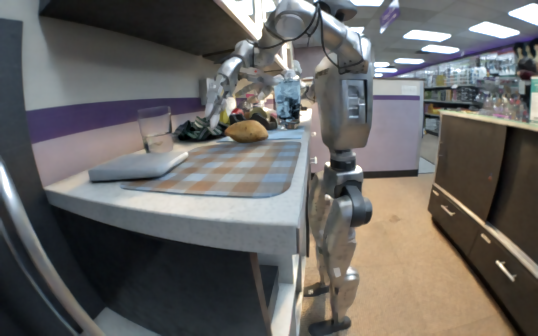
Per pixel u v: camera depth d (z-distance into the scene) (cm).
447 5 222.8
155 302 21.3
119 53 38.5
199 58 77.2
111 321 25.6
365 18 336.8
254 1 59.4
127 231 17.7
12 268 12.7
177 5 32.9
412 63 759.4
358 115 51.8
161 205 17.0
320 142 239.6
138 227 17.0
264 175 23.1
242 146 40.3
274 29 39.0
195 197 18.6
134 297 22.6
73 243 23.1
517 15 164.8
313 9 33.3
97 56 32.3
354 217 52.0
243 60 44.8
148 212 16.1
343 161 60.7
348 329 70.0
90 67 31.0
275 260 48.6
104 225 18.5
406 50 554.9
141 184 22.1
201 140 54.0
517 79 202.9
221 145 43.2
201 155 35.3
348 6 47.8
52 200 21.2
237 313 18.1
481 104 305.5
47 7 16.1
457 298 67.5
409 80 202.0
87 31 28.2
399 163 229.3
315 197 75.9
